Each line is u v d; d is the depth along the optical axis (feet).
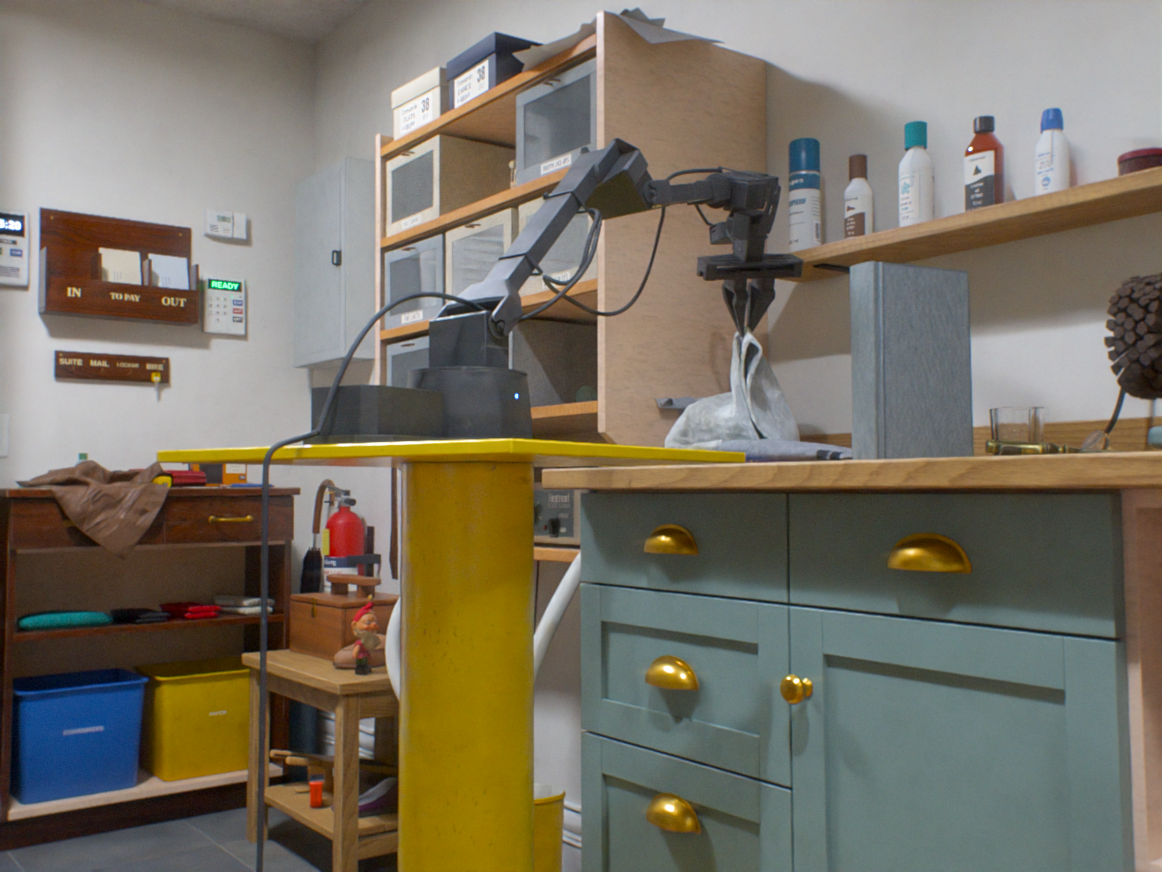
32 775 9.280
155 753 10.062
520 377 3.855
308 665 8.725
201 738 10.063
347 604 8.868
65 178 10.514
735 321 5.514
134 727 9.733
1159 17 4.880
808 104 6.437
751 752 4.639
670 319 6.191
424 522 3.727
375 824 8.235
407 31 10.326
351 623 8.883
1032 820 3.679
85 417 10.527
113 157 10.767
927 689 4.002
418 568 3.736
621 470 5.040
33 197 10.351
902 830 4.075
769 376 5.623
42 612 9.785
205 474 10.680
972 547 3.841
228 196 11.390
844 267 5.943
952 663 3.894
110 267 10.633
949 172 5.680
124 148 10.828
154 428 10.880
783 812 4.492
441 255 7.395
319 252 10.982
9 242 10.140
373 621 8.306
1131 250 4.940
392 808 8.516
